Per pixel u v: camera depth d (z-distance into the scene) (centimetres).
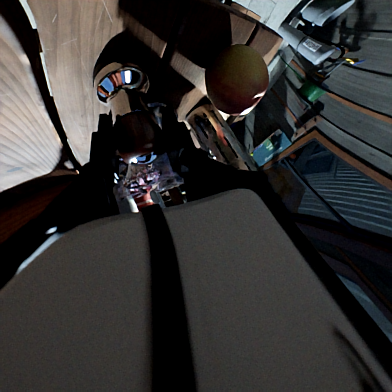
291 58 192.6
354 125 141.4
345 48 141.7
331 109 151.8
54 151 19.5
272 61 205.7
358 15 137.3
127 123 10.2
